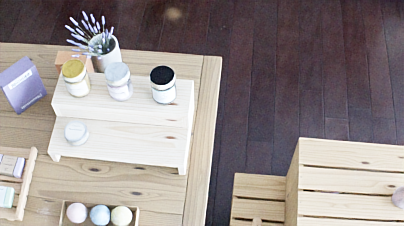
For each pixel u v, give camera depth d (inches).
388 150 66.49
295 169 68.32
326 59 108.36
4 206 54.86
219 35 111.56
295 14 114.94
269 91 104.05
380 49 110.00
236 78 105.67
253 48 109.73
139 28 112.63
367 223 61.23
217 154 96.72
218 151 97.04
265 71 106.61
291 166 73.01
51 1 117.34
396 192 61.50
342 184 64.02
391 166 65.26
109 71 54.44
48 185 57.74
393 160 65.72
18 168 56.76
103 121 59.01
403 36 112.12
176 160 56.48
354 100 103.01
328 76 106.06
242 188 77.56
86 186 57.75
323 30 112.57
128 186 57.81
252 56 108.66
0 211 55.05
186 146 57.41
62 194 57.19
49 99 63.85
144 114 56.96
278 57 108.52
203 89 64.61
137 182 58.07
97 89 58.00
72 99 57.31
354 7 116.43
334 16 114.82
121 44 110.30
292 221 65.86
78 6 116.32
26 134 61.22
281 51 109.36
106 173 58.62
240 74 106.19
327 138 98.47
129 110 56.59
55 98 57.38
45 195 57.08
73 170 58.77
